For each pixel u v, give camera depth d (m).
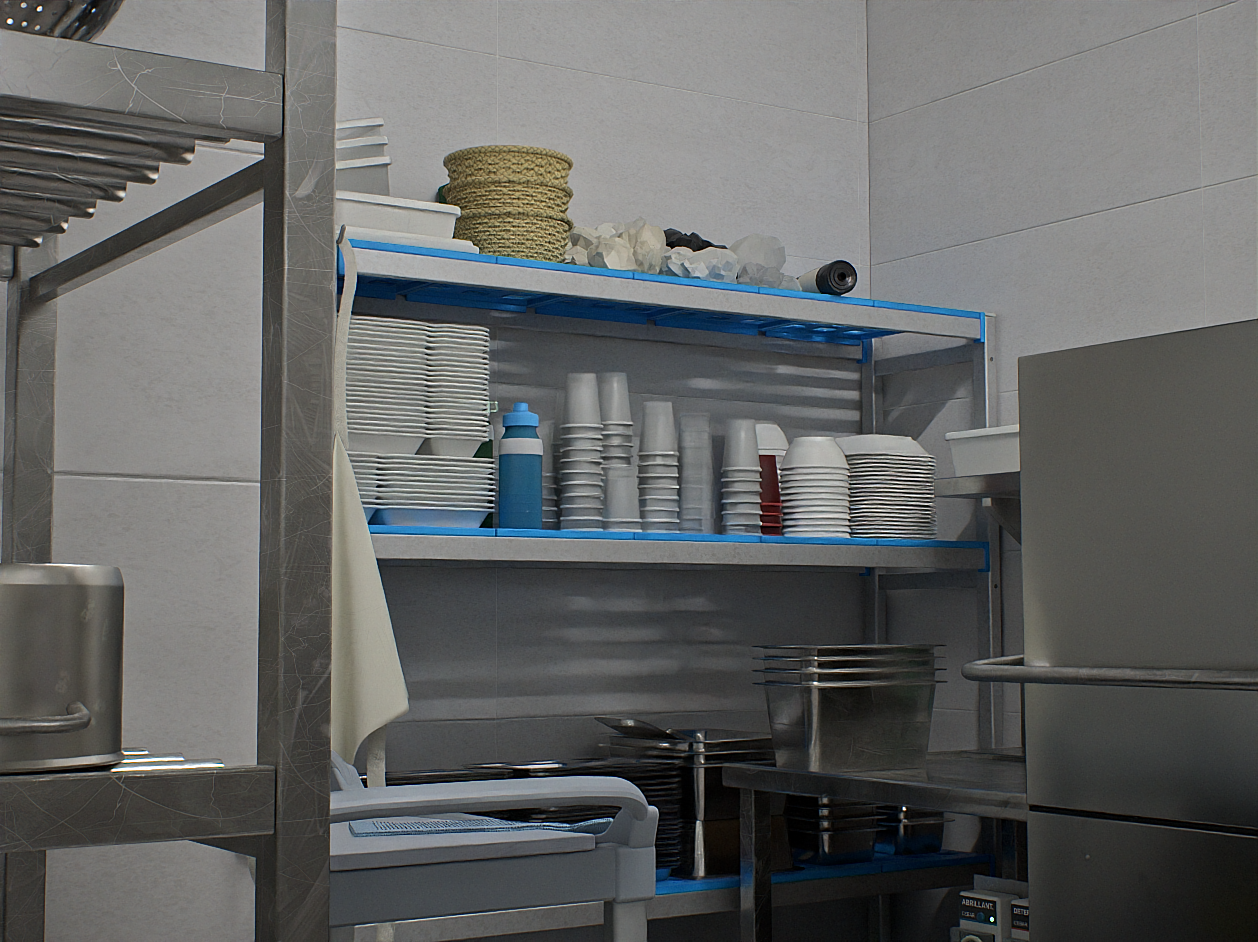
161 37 1.800
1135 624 2.522
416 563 3.477
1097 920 2.555
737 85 4.001
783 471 3.628
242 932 1.783
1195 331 2.459
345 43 3.505
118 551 1.743
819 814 3.560
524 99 3.710
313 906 1.145
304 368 1.166
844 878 3.516
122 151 1.274
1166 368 2.496
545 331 3.700
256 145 1.845
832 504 3.584
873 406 4.083
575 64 3.781
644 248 3.388
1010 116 3.830
